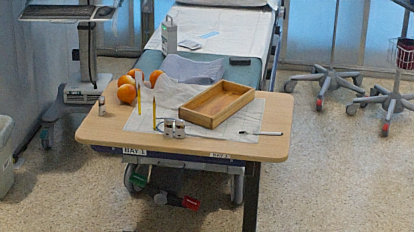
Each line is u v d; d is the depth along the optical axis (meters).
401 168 3.874
